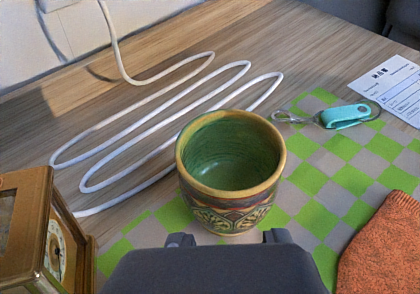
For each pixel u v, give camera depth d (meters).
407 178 0.367
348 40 0.534
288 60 0.505
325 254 0.316
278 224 0.335
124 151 0.398
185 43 0.519
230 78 0.481
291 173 0.373
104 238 0.330
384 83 0.467
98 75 0.442
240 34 0.550
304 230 0.331
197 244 0.323
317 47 0.524
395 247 0.310
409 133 0.410
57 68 0.426
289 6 0.602
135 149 0.399
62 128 0.422
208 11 0.517
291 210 0.344
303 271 0.051
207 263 0.054
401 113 0.430
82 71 0.424
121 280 0.051
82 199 0.358
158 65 0.501
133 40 0.454
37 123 0.420
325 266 0.309
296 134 0.410
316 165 0.377
